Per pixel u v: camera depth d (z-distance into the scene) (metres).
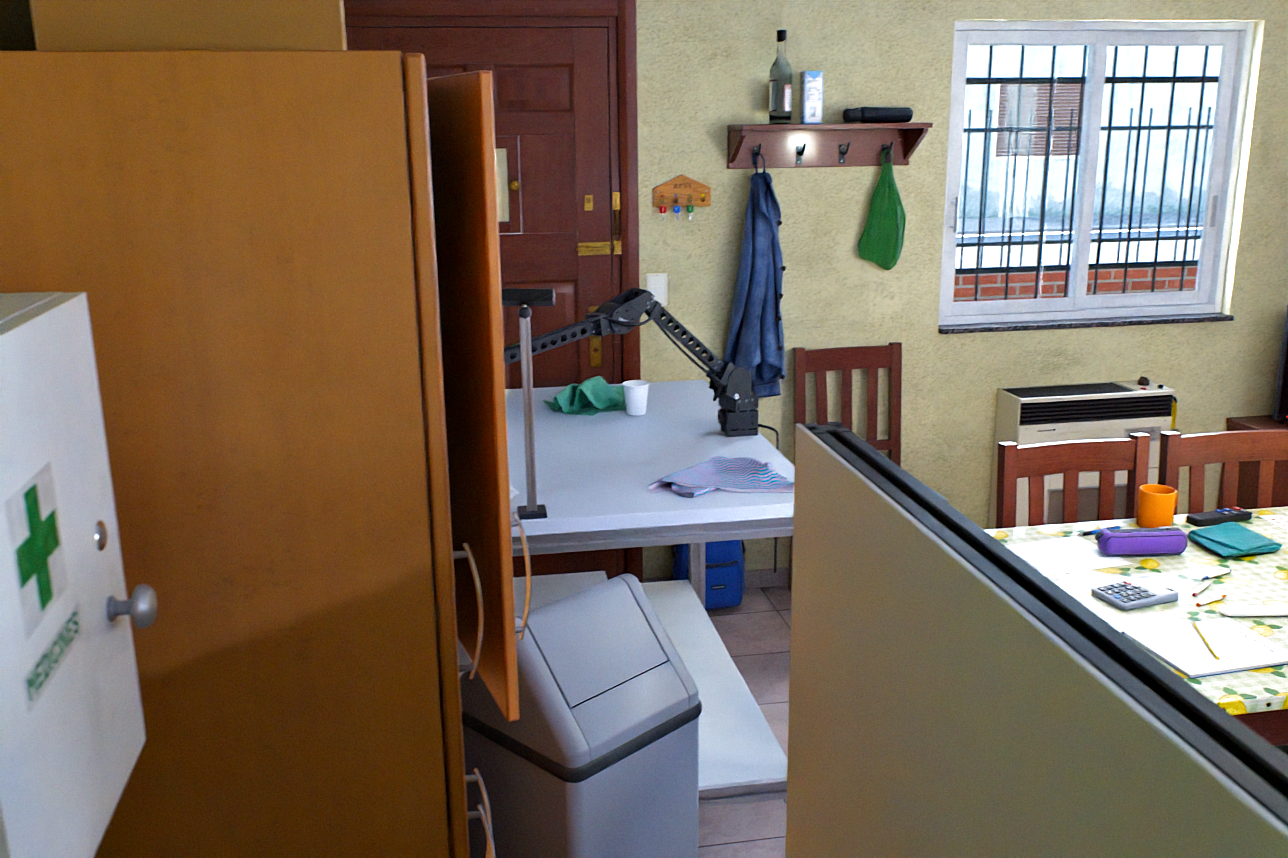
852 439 1.095
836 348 4.205
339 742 1.152
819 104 3.848
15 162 0.970
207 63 0.977
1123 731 0.608
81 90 0.965
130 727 0.935
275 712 1.132
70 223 0.989
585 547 2.507
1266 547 2.648
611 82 3.881
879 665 0.958
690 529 2.538
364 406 1.073
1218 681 2.067
